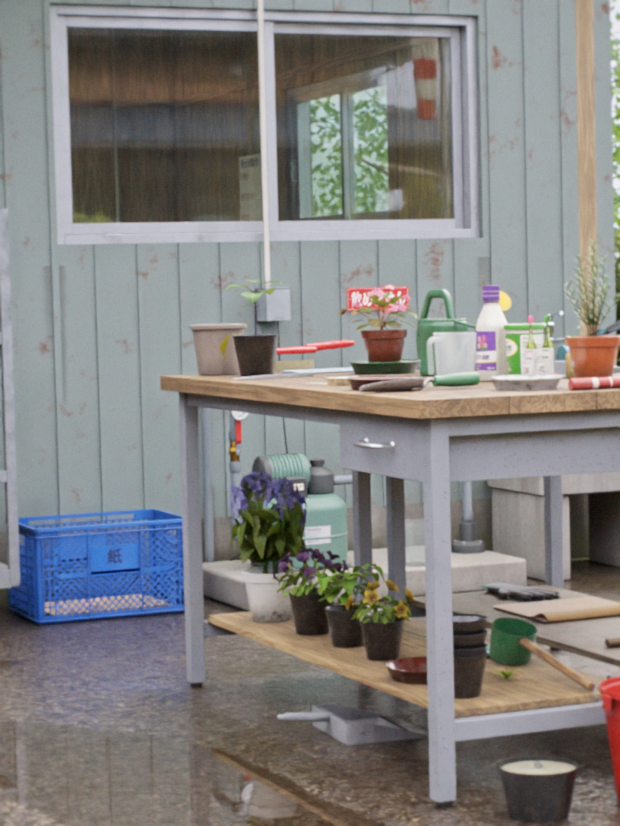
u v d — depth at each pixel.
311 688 5.528
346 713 5.094
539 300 7.816
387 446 4.358
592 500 7.811
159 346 7.254
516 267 7.773
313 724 5.060
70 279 7.121
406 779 4.494
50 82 7.054
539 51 7.767
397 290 7.580
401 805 4.273
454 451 4.258
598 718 4.377
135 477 7.243
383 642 4.839
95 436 7.181
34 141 7.050
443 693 4.229
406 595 4.901
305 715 4.922
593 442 4.382
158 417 7.264
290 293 7.432
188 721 5.145
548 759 4.231
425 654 4.918
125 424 7.220
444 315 7.668
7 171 7.012
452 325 5.076
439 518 4.207
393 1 7.531
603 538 7.751
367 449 4.483
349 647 5.034
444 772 4.239
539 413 4.289
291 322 7.438
